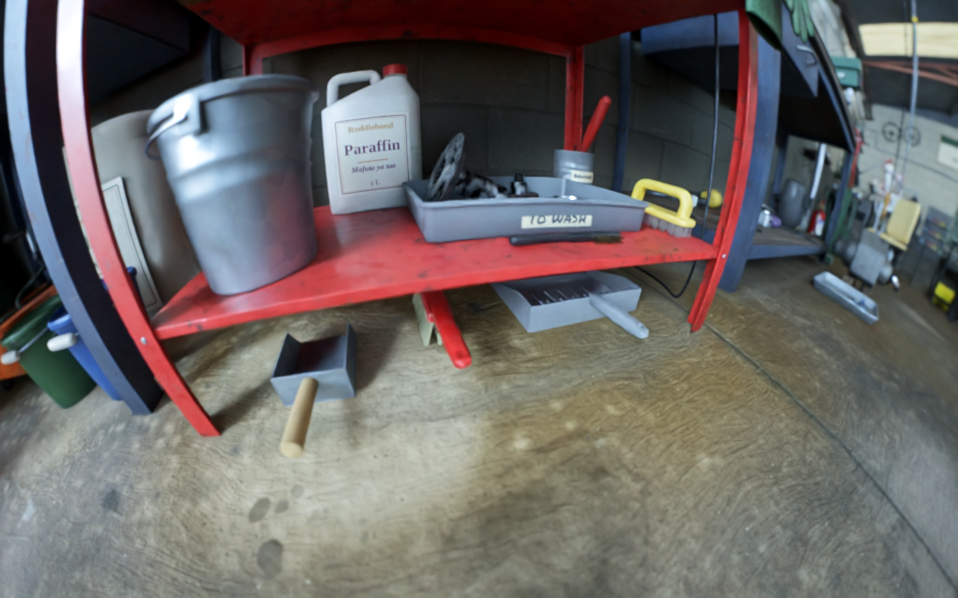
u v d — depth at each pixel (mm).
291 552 175
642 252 327
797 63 252
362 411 327
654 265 721
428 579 172
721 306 529
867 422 176
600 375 373
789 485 172
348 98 402
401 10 377
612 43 653
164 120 124
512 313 510
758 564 120
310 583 155
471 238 343
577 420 312
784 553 115
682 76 752
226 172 178
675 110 836
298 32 375
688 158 976
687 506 199
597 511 216
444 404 340
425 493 243
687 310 515
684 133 903
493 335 456
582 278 624
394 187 508
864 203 1314
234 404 315
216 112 144
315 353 412
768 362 356
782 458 204
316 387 307
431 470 265
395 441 293
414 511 226
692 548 162
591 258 300
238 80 138
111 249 130
